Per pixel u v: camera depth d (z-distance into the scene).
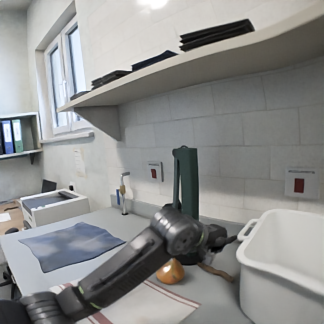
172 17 0.705
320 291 0.197
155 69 0.513
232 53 0.349
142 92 0.797
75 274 0.619
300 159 0.406
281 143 0.453
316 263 0.343
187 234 0.335
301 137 0.398
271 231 0.418
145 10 0.812
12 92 2.359
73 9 1.466
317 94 0.360
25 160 2.454
